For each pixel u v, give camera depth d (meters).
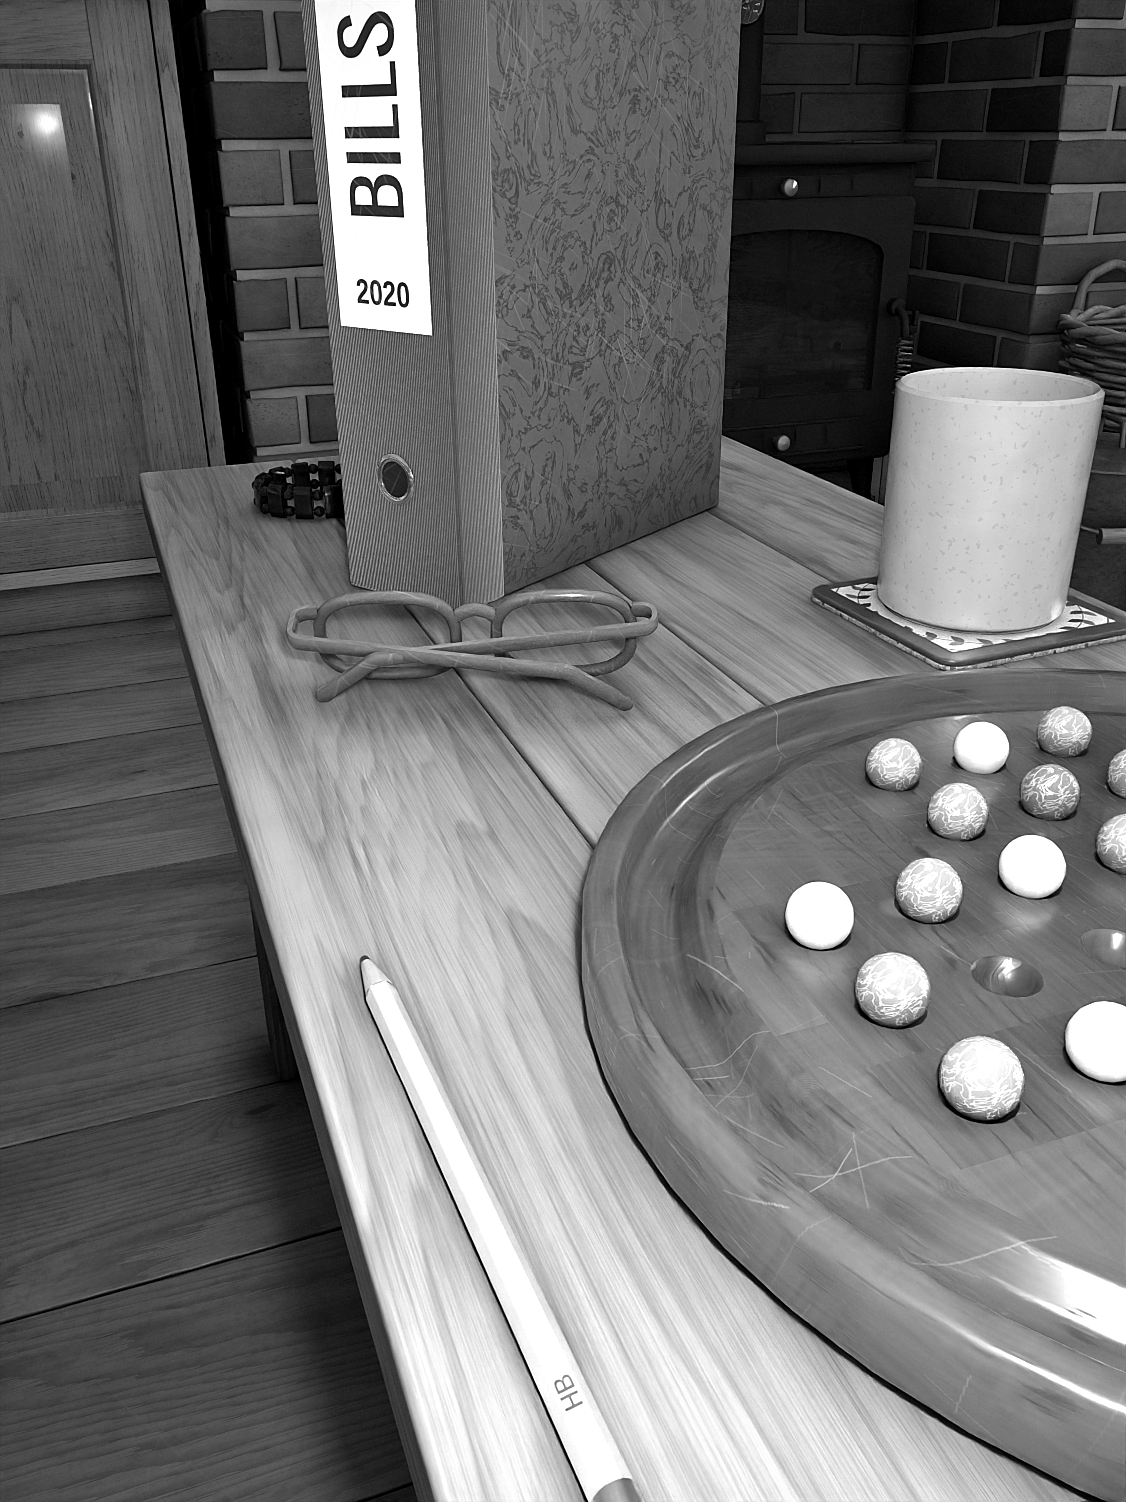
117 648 1.705
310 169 1.619
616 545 0.640
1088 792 0.357
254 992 1.020
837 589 0.568
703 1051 0.269
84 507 1.706
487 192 0.500
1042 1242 0.213
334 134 0.503
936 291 2.303
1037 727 0.384
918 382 0.533
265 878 0.361
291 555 0.637
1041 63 1.981
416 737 0.445
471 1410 0.210
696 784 0.372
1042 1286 0.210
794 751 0.398
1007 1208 0.220
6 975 1.043
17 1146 0.867
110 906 1.135
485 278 0.512
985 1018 0.267
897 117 2.304
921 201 2.302
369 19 0.473
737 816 0.347
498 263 0.516
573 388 0.578
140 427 1.692
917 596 0.520
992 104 2.093
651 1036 0.256
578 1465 0.197
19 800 1.317
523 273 0.530
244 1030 0.977
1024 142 2.044
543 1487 0.198
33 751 1.422
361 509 0.570
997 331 2.176
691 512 0.691
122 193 1.567
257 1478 0.652
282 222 1.632
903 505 0.514
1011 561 0.499
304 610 0.466
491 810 0.396
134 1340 0.727
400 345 0.522
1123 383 1.849
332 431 1.761
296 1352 0.719
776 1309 0.228
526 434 0.559
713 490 0.704
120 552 1.741
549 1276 0.235
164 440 1.702
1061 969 0.282
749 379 1.980
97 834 1.253
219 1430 0.676
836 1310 0.210
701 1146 0.231
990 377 0.541
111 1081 0.926
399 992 0.313
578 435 0.590
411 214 0.494
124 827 1.265
